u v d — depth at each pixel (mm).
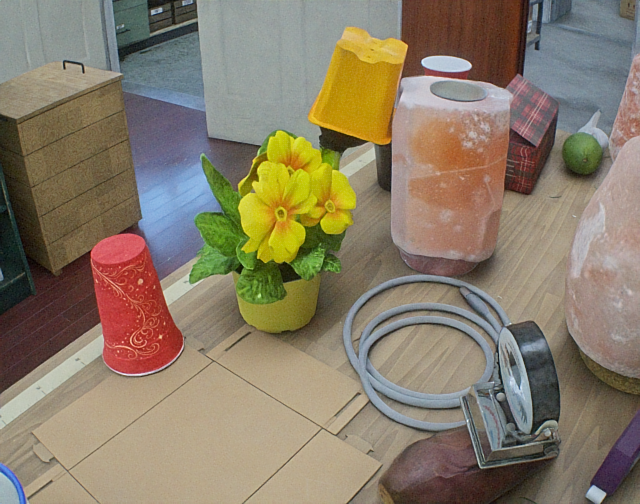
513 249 707
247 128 3056
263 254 502
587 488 429
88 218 2234
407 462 401
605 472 407
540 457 399
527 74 4117
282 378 542
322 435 488
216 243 518
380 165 805
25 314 2018
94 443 476
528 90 895
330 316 615
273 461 466
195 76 4074
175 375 545
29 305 2060
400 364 557
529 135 787
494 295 637
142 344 533
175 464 462
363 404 515
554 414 341
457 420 499
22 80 2189
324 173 555
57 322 1986
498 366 409
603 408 498
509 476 408
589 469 444
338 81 571
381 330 584
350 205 575
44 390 527
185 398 522
